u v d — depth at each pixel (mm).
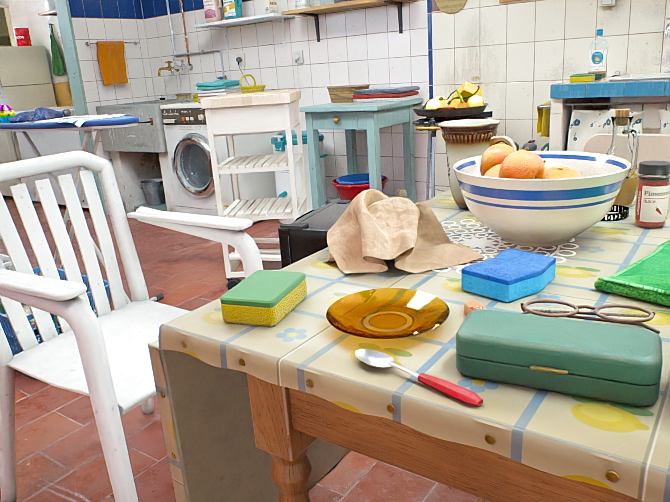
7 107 2650
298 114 2918
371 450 598
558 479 482
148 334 1461
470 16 3266
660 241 808
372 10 3599
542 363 459
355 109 3232
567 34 3007
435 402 464
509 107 3284
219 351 597
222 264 3303
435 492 1437
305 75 4023
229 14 4052
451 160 1031
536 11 3062
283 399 643
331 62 3876
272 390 649
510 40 3179
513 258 698
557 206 745
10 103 5433
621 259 749
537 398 460
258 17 3842
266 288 651
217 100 2584
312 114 3462
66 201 1520
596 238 840
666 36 2556
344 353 555
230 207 2926
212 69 4507
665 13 2738
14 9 5838
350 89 3580
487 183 769
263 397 662
